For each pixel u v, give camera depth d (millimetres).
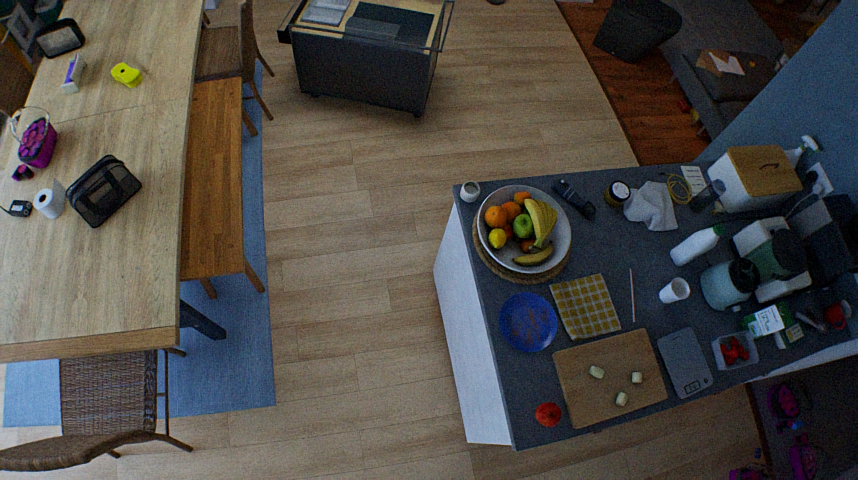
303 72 2629
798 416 2174
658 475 2041
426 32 2385
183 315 1865
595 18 3477
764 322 1321
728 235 1588
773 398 2147
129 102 1912
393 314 2335
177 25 2142
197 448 1995
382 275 2419
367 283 2396
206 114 2247
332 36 2336
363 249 2475
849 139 1362
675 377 1329
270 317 2289
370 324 2306
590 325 1400
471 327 1672
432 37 2373
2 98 2005
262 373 2164
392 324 2312
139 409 1635
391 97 2679
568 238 1438
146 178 1747
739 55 2868
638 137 2944
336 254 2454
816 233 1335
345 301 2348
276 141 2742
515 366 1344
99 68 2002
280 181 2624
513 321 1396
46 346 1434
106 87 1949
